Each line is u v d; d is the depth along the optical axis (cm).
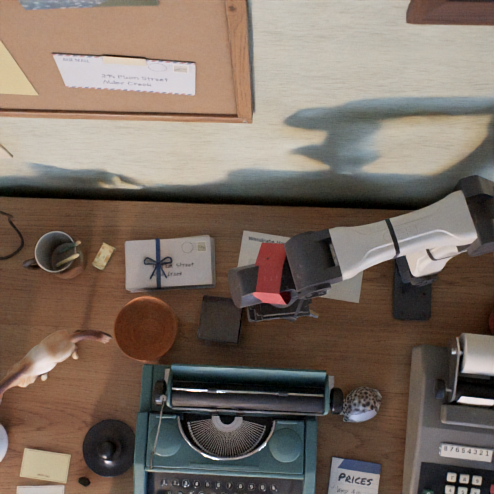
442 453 119.1
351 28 74.9
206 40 76.6
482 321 133.0
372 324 133.8
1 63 84.3
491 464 118.8
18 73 86.9
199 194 143.1
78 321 136.4
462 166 118.2
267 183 133.3
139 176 132.5
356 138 107.4
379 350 132.9
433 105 93.9
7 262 139.1
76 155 121.7
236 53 78.0
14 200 141.3
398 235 91.3
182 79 86.4
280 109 97.6
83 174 132.8
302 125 103.1
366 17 72.6
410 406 127.0
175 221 139.1
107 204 140.3
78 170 130.4
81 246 135.6
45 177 136.0
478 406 118.1
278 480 122.9
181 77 85.9
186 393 119.4
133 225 139.3
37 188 144.2
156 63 82.4
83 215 140.1
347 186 132.8
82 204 140.6
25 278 138.4
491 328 129.8
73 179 136.5
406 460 125.6
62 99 94.7
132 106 96.0
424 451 119.4
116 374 134.2
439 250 107.7
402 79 86.5
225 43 77.1
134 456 121.8
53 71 86.1
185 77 85.8
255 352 133.8
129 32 75.6
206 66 82.9
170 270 135.6
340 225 137.5
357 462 128.7
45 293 137.7
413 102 93.2
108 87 89.7
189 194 143.5
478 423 116.3
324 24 74.3
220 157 119.3
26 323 136.8
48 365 123.8
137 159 122.4
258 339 134.2
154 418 122.6
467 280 134.5
